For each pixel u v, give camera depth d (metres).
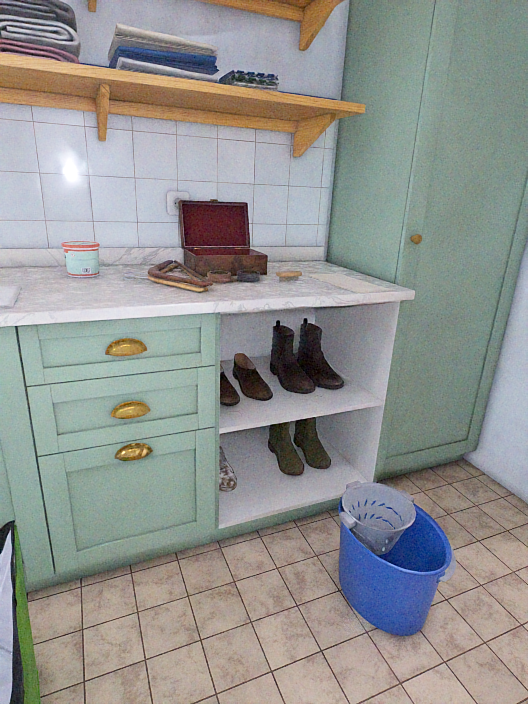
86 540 1.293
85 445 1.185
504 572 1.501
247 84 1.357
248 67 1.587
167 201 1.614
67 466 1.185
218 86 1.251
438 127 1.413
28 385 1.076
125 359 1.157
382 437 1.657
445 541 1.274
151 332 1.161
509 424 1.891
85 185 1.502
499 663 1.206
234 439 1.989
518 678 1.171
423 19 1.326
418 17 1.343
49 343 1.070
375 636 1.263
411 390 1.766
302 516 1.701
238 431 2.055
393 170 1.512
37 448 1.136
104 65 1.417
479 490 1.914
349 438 1.848
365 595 1.279
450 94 1.390
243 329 1.899
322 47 1.664
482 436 2.029
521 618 1.339
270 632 1.259
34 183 1.443
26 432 1.112
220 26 1.509
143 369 1.178
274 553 1.532
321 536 1.617
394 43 1.449
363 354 1.696
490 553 1.578
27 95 1.342
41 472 1.162
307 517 1.707
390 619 1.249
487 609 1.362
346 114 1.491
